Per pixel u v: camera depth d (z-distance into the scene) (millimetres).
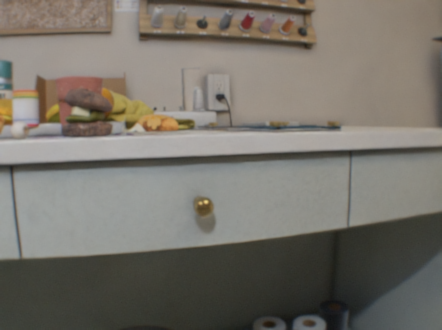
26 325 1092
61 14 1038
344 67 1332
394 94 1410
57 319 1119
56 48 1056
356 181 540
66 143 410
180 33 1113
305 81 1291
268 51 1243
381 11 1360
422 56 1440
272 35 1189
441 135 566
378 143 527
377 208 557
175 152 446
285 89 1273
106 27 1076
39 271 1091
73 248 437
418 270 934
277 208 507
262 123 994
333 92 1327
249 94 1239
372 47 1361
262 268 1303
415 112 1451
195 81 1185
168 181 462
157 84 1153
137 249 459
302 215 519
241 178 488
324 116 1326
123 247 454
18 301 1079
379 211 559
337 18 1306
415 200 580
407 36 1408
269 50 1243
